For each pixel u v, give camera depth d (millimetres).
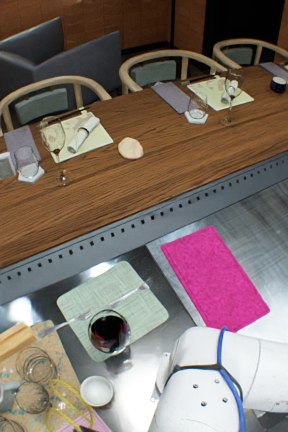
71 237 868
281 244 942
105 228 897
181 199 968
